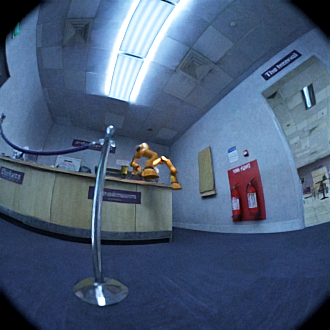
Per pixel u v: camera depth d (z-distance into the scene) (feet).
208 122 9.928
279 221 3.976
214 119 9.283
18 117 3.847
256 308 0.607
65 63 4.485
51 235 3.146
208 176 8.733
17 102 3.197
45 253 1.729
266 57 4.206
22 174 2.957
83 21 2.347
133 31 3.769
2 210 1.803
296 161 19.944
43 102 6.489
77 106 8.502
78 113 9.323
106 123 11.283
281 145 4.461
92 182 4.652
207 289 1.473
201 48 4.907
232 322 0.529
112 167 11.888
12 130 3.553
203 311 0.898
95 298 0.943
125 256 3.250
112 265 2.431
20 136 4.645
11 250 0.783
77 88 6.789
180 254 3.660
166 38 4.426
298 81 4.563
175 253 3.789
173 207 12.981
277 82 4.333
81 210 4.077
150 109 9.989
